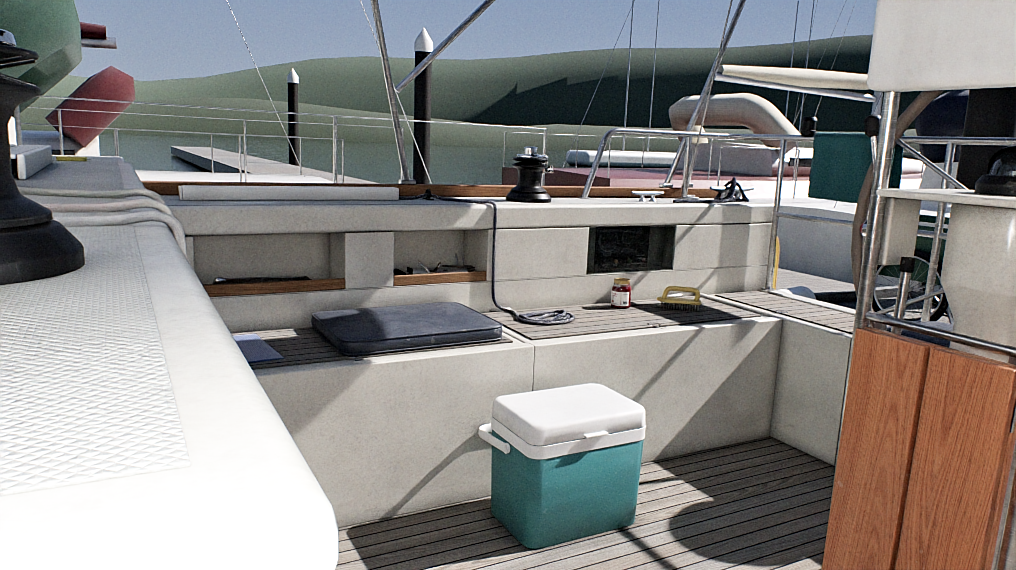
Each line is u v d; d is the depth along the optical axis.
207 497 0.193
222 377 0.287
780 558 1.911
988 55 1.217
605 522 1.998
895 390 1.396
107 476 0.200
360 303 2.366
